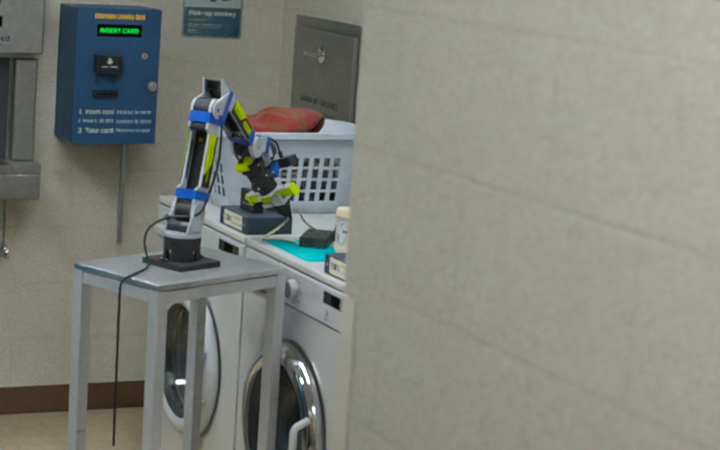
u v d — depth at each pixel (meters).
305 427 4.429
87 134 5.934
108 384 6.354
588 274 2.038
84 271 4.345
